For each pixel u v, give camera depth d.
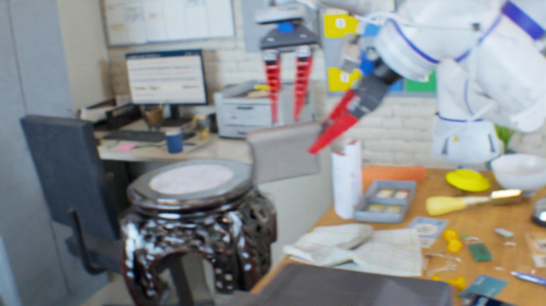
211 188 1.592
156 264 1.539
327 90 2.942
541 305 0.823
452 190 1.297
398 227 1.159
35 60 2.389
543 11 0.834
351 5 1.128
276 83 1.003
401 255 1.009
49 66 2.470
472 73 0.761
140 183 1.685
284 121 2.599
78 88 3.295
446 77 1.487
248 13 2.897
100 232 1.974
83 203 1.963
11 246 2.295
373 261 0.973
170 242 1.514
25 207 2.369
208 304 2.484
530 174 1.302
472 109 1.416
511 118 1.278
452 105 1.495
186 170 1.772
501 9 0.875
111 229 1.930
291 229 2.596
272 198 2.409
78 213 2.019
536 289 0.869
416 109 2.786
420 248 1.059
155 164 3.493
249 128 2.658
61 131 1.860
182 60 3.045
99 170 1.864
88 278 2.748
